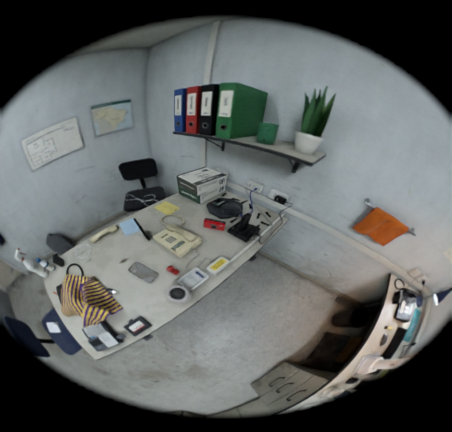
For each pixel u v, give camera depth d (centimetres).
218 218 95.1
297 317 100.5
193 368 56.6
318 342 74.4
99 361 36.3
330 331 82.3
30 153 50.5
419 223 39.4
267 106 57.9
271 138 53.0
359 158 49.6
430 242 34.8
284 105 52.6
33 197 75.9
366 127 36.7
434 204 28.3
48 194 90.4
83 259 62.3
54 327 31.7
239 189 112.7
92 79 38.9
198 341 81.8
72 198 117.3
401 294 41.9
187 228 87.2
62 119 55.4
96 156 112.5
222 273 67.2
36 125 36.9
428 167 23.8
